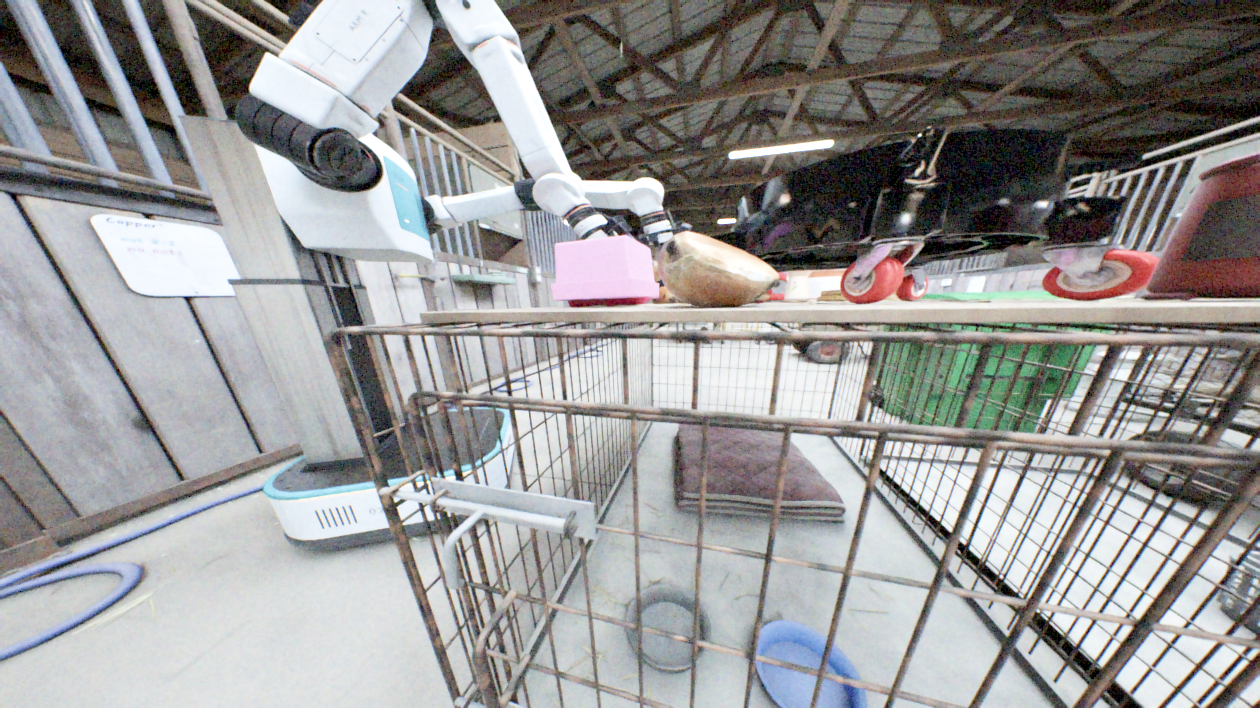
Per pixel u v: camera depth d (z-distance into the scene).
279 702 0.450
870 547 0.701
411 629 0.549
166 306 0.874
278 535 0.781
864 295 0.289
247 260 0.611
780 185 0.329
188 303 0.917
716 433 1.161
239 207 0.585
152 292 0.845
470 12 0.436
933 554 0.661
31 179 0.689
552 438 1.319
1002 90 3.134
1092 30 2.382
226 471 0.996
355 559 0.703
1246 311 0.138
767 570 0.174
